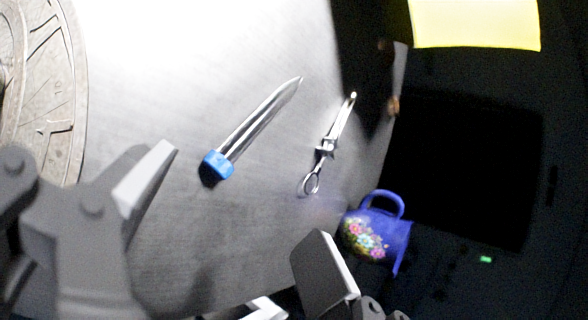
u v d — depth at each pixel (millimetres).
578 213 713
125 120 97
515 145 2990
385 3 262
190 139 137
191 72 125
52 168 59
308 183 264
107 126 89
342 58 263
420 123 5948
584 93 726
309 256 86
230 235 183
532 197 1194
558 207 926
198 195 150
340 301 63
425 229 1749
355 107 320
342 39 254
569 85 898
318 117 250
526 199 2010
